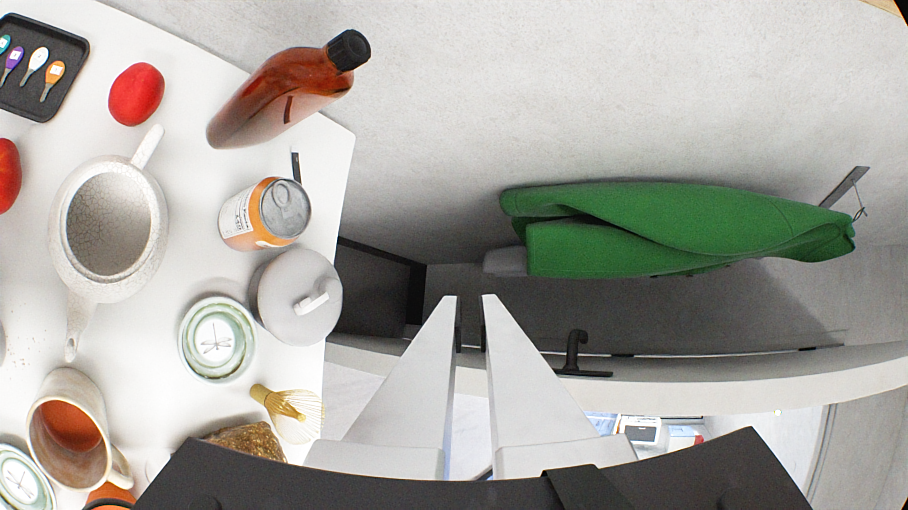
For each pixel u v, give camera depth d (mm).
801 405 195
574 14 251
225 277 319
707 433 3955
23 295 117
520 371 98
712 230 430
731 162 428
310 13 268
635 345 1085
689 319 997
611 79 333
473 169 631
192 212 286
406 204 856
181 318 271
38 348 126
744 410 243
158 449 220
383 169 659
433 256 1488
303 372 398
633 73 312
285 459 304
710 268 524
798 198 452
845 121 191
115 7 164
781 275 795
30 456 81
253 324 324
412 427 76
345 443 65
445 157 593
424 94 416
